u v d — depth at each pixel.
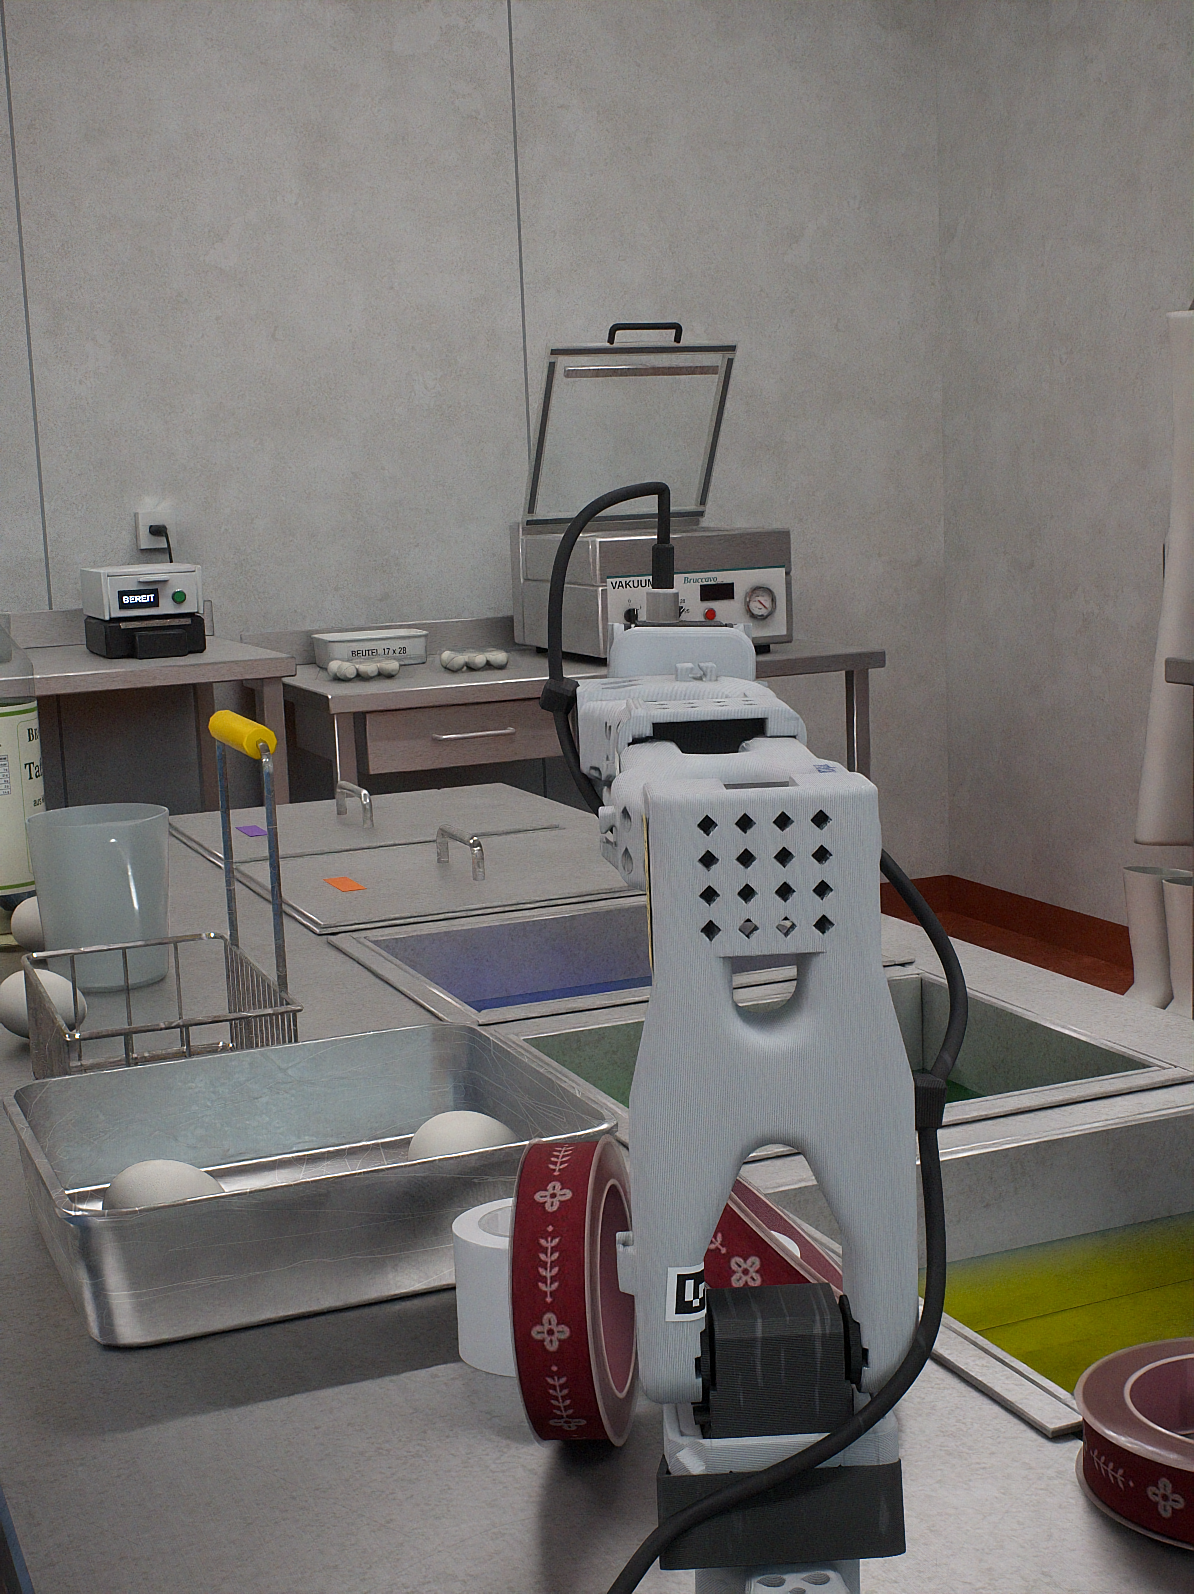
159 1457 0.737
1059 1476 0.696
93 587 4.265
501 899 1.636
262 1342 0.832
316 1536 0.677
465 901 1.634
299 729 4.688
